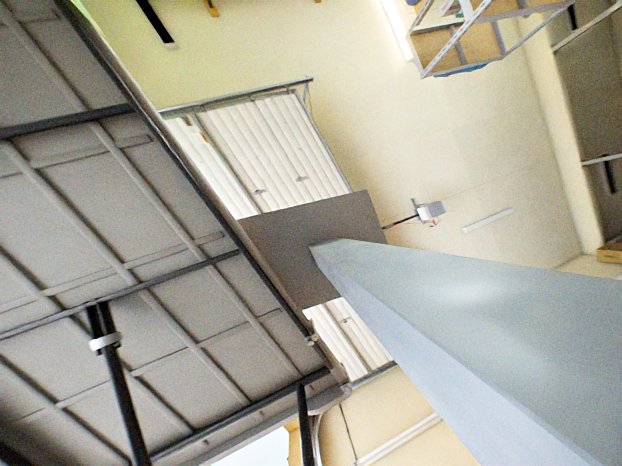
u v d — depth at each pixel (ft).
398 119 8.616
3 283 1.162
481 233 10.369
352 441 6.332
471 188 9.909
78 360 1.289
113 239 1.262
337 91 7.891
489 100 9.591
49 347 1.246
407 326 0.293
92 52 1.057
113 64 1.120
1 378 1.208
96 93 1.166
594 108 11.284
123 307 1.316
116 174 1.230
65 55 1.117
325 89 7.777
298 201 6.519
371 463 5.611
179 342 1.419
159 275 1.344
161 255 1.320
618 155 9.213
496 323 0.236
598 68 11.020
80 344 1.282
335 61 7.750
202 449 1.541
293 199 6.473
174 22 6.459
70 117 1.094
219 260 1.355
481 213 10.226
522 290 0.287
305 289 1.750
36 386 1.248
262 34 7.075
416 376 0.371
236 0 6.785
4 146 1.086
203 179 1.293
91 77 1.153
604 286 0.252
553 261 11.876
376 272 0.531
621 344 0.173
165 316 1.362
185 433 1.479
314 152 6.521
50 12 1.073
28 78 1.093
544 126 10.571
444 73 4.709
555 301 0.247
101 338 1.128
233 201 6.055
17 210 1.142
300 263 1.714
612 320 0.200
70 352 1.275
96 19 6.016
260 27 7.037
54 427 1.299
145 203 1.281
